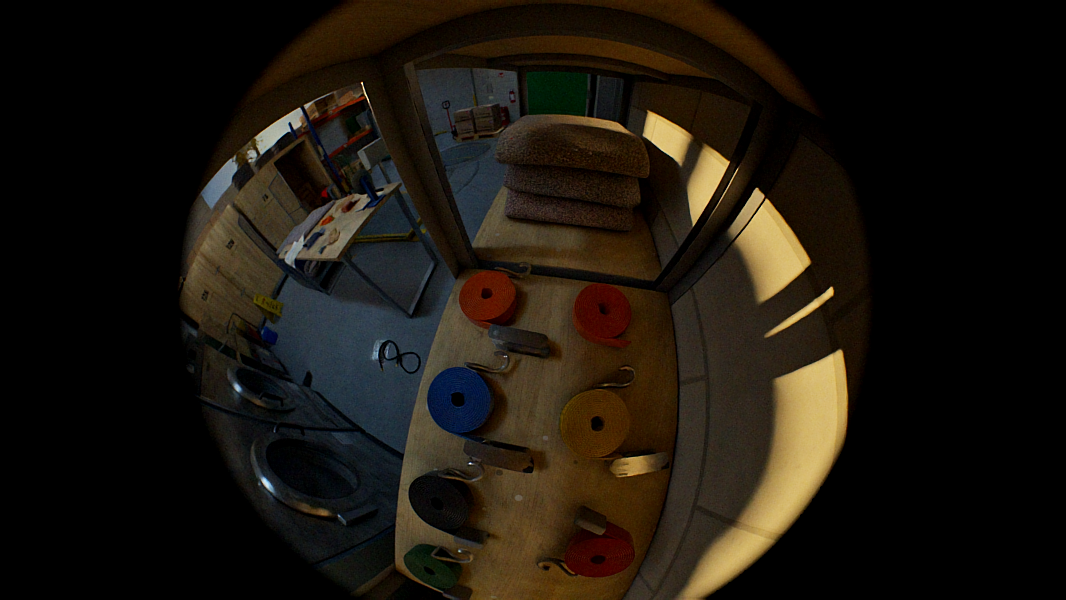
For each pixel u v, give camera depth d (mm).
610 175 400
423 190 264
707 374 215
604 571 80
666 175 374
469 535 149
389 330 1450
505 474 233
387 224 2202
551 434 266
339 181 3110
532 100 1357
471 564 119
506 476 231
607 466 226
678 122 260
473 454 222
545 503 201
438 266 1770
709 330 233
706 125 177
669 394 275
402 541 128
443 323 376
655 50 65
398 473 650
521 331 319
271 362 917
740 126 102
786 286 90
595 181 402
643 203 540
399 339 1406
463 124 3631
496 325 327
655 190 447
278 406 399
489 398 270
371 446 794
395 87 115
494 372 302
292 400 564
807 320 57
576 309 340
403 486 205
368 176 835
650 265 422
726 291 202
